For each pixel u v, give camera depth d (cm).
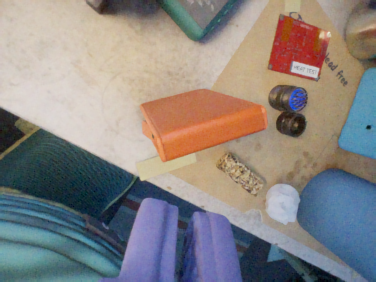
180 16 19.1
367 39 26.3
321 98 29.9
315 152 32.2
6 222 15.5
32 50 18.1
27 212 16.8
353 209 26.7
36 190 49.1
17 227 15.7
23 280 16.0
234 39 23.7
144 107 20.0
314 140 31.5
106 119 21.4
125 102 21.6
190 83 23.3
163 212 5.7
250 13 23.5
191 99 19.2
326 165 33.8
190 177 26.1
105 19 19.2
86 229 19.2
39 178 52.3
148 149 23.6
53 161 58.4
